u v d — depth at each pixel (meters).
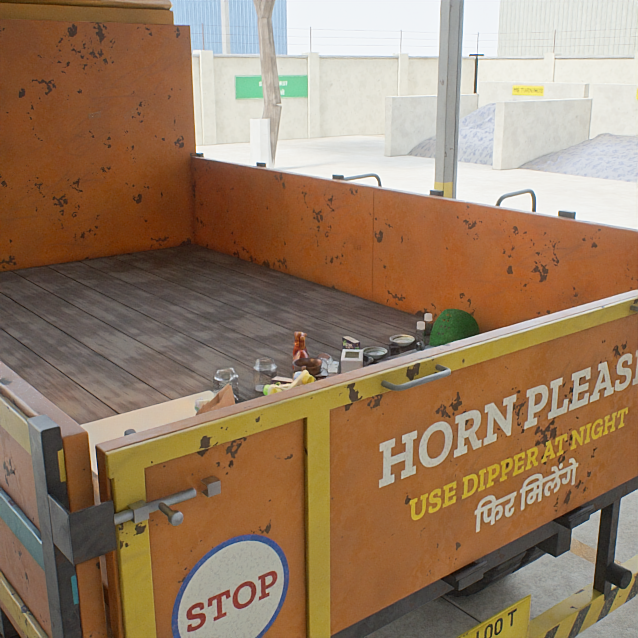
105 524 1.208
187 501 1.337
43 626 1.495
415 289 3.614
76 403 2.688
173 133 4.822
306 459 1.469
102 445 1.244
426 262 3.530
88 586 1.304
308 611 1.558
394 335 3.364
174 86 4.761
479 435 1.779
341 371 2.925
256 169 4.409
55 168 4.440
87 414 2.604
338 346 3.233
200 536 1.369
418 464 1.674
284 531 1.485
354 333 3.389
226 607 1.439
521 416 1.859
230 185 4.640
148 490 1.286
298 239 4.226
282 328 3.453
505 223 3.157
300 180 4.122
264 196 4.396
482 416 1.770
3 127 4.228
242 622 1.470
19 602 1.573
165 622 1.364
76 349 3.196
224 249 4.816
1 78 4.170
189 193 4.974
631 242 2.755
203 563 1.385
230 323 3.519
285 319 3.574
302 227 4.180
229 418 1.340
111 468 1.223
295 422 1.443
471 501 1.813
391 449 1.614
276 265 4.425
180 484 1.321
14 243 4.393
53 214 4.489
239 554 1.430
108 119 4.561
